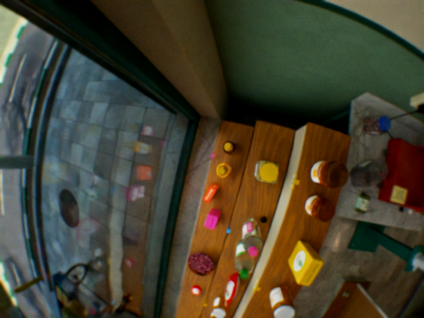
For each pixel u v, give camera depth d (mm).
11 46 2716
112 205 1724
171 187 1117
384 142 581
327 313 1249
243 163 1005
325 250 1384
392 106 484
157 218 1139
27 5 124
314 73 567
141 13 225
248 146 999
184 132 1097
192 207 1098
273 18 363
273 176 641
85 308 1070
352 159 614
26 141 1945
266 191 812
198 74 505
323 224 602
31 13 163
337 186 457
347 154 582
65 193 1870
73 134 1826
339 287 1294
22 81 2246
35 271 2100
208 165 1077
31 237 2080
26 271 2418
